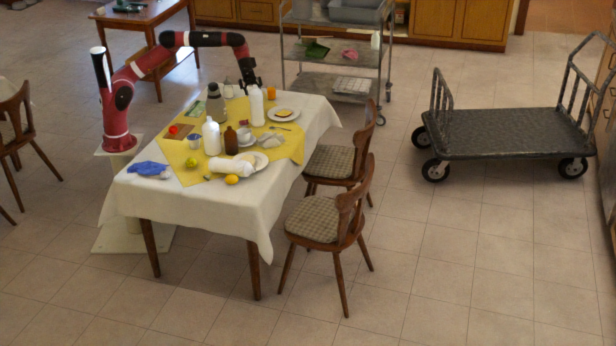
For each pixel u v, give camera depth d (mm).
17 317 3287
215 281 3467
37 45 6696
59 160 4636
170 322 3217
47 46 6662
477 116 4426
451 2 5930
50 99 5539
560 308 3223
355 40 6533
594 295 3296
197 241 3771
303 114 3584
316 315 3226
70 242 3804
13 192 4028
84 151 4737
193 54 6343
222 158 3042
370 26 4485
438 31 6132
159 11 5123
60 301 3376
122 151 3448
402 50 6256
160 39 3302
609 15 6916
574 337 3061
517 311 3212
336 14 4562
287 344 3069
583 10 7087
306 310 3258
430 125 4336
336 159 3643
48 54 6464
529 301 3270
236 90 3889
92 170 4501
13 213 4082
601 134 4250
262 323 3191
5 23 7343
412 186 4199
